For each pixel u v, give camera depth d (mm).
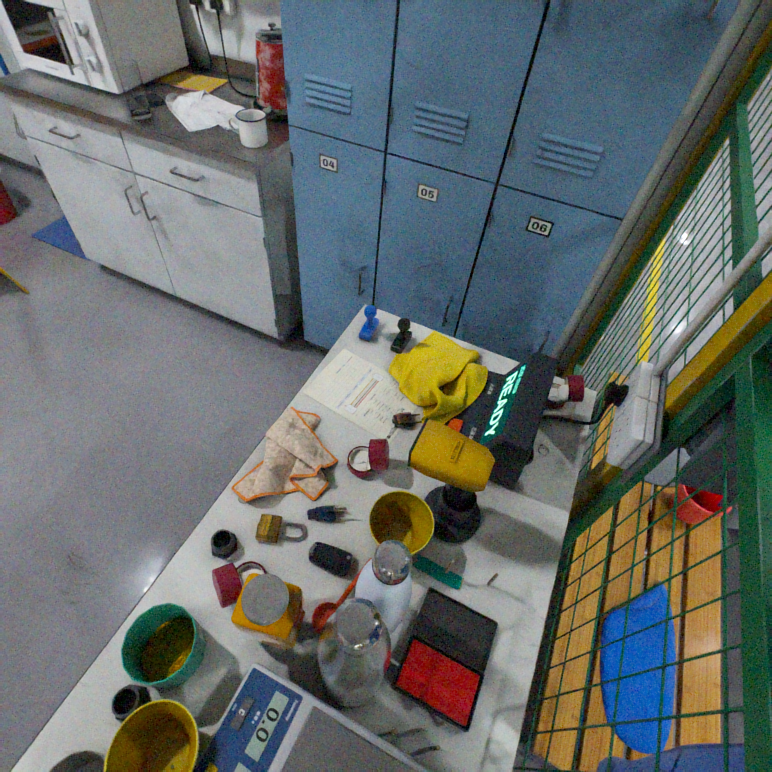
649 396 766
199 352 1983
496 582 731
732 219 817
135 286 2224
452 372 933
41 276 2235
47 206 2605
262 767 522
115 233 1955
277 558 737
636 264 1479
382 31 1021
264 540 748
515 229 1194
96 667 634
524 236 1196
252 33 1628
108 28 1455
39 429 1708
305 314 1827
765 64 1046
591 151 997
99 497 1557
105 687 620
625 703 913
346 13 1029
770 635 371
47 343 1971
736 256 734
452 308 1468
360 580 557
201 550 739
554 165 1046
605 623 1001
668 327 2232
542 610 708
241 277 1771
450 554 755
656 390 771
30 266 2277
